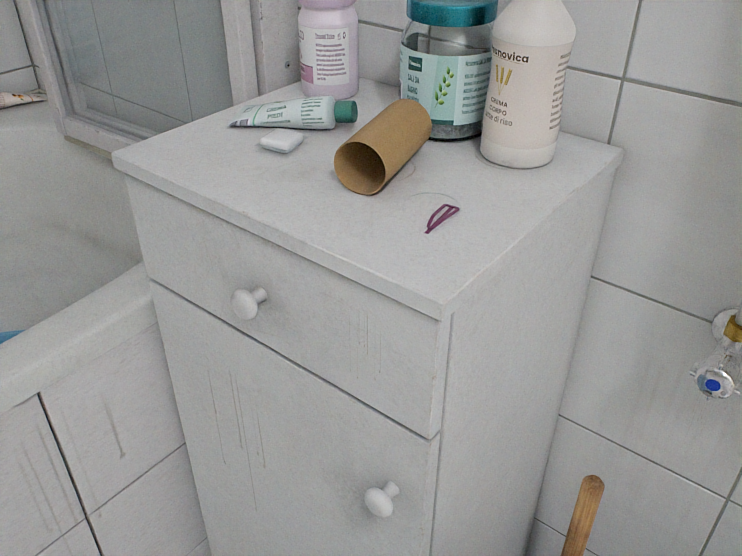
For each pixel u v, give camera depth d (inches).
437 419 19.40
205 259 22.84
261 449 26.90
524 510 33.39
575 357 29.51
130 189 23.90
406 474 21.10
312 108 24.10
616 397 29.10
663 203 23.86
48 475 28.05
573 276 24.98
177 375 28.78
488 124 22.11
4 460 26.07
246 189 21.04
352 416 21.54
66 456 28.44
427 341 17.59
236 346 24.28
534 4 19.81
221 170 22.12
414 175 21.89
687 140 22.36
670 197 23.60
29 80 48.64
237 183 21.37
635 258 25.52
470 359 19.57
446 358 18.25
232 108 26.59
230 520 32.75
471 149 23.56
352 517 24.68
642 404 28.40
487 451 24.43
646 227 24.67
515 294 20.61
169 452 33.59
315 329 20.60
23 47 47.48
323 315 20.00
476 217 19.69
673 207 23.69
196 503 36.94
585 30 22.81
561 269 23.45
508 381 23.33
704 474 28.05
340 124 25.33
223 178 21.65
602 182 23.53
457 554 26.36
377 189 20.55
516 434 26.80
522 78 20.61
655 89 22.27
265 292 21.40
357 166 21.66
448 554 25.33
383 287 17.41
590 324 28.20
